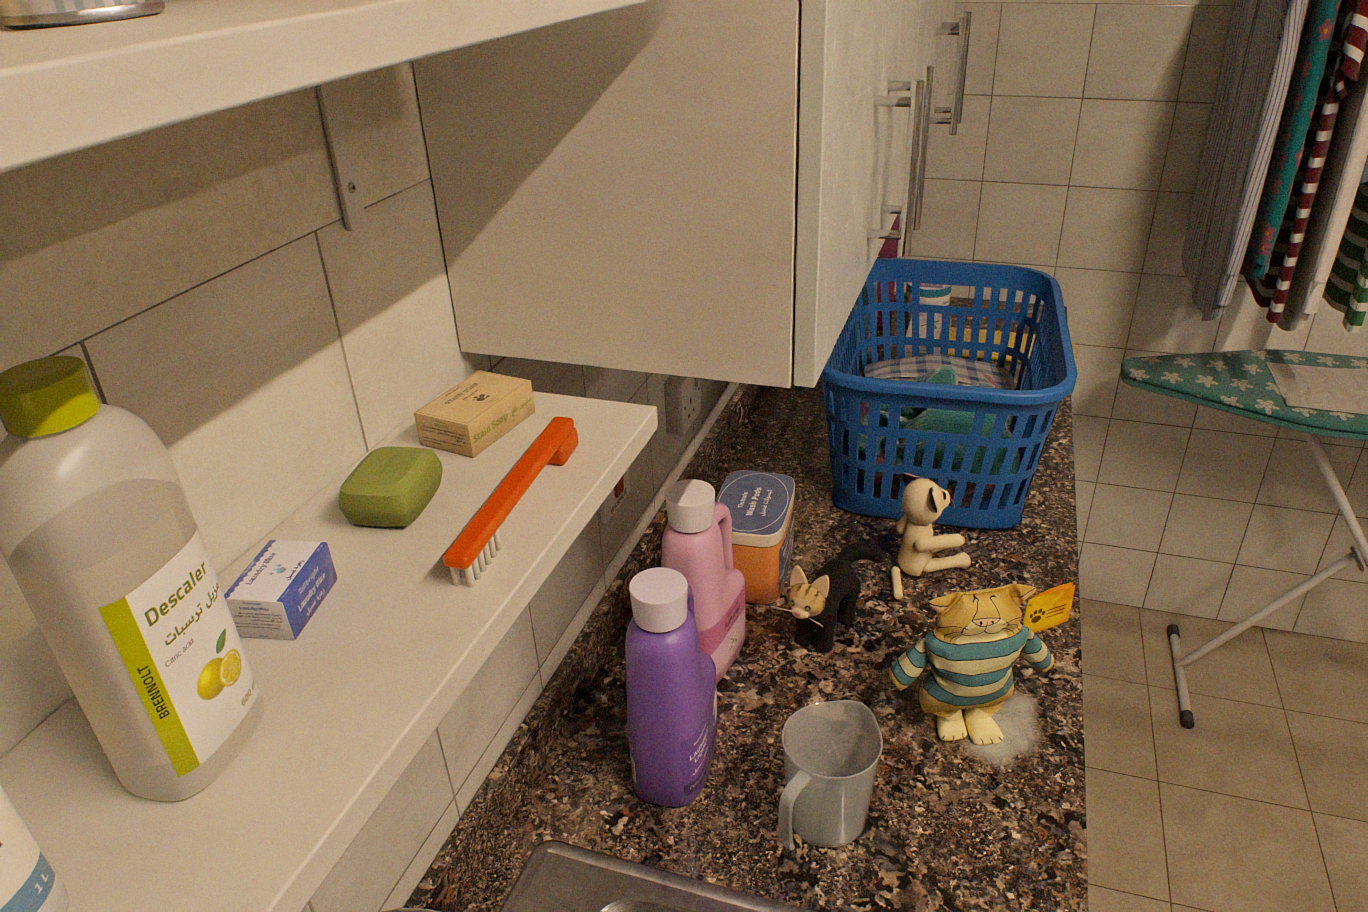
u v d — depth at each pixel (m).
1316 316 2.128
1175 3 1.918
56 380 0.356
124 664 0.396
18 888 0.359
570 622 1.190
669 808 1.054
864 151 0.843
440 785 0.925
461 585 0.584
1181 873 1.922
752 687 1.215
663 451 1.455
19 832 0.362
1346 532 2.355
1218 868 1.927
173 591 0.411
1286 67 1.486
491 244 0.784
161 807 0.440
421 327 0.791
